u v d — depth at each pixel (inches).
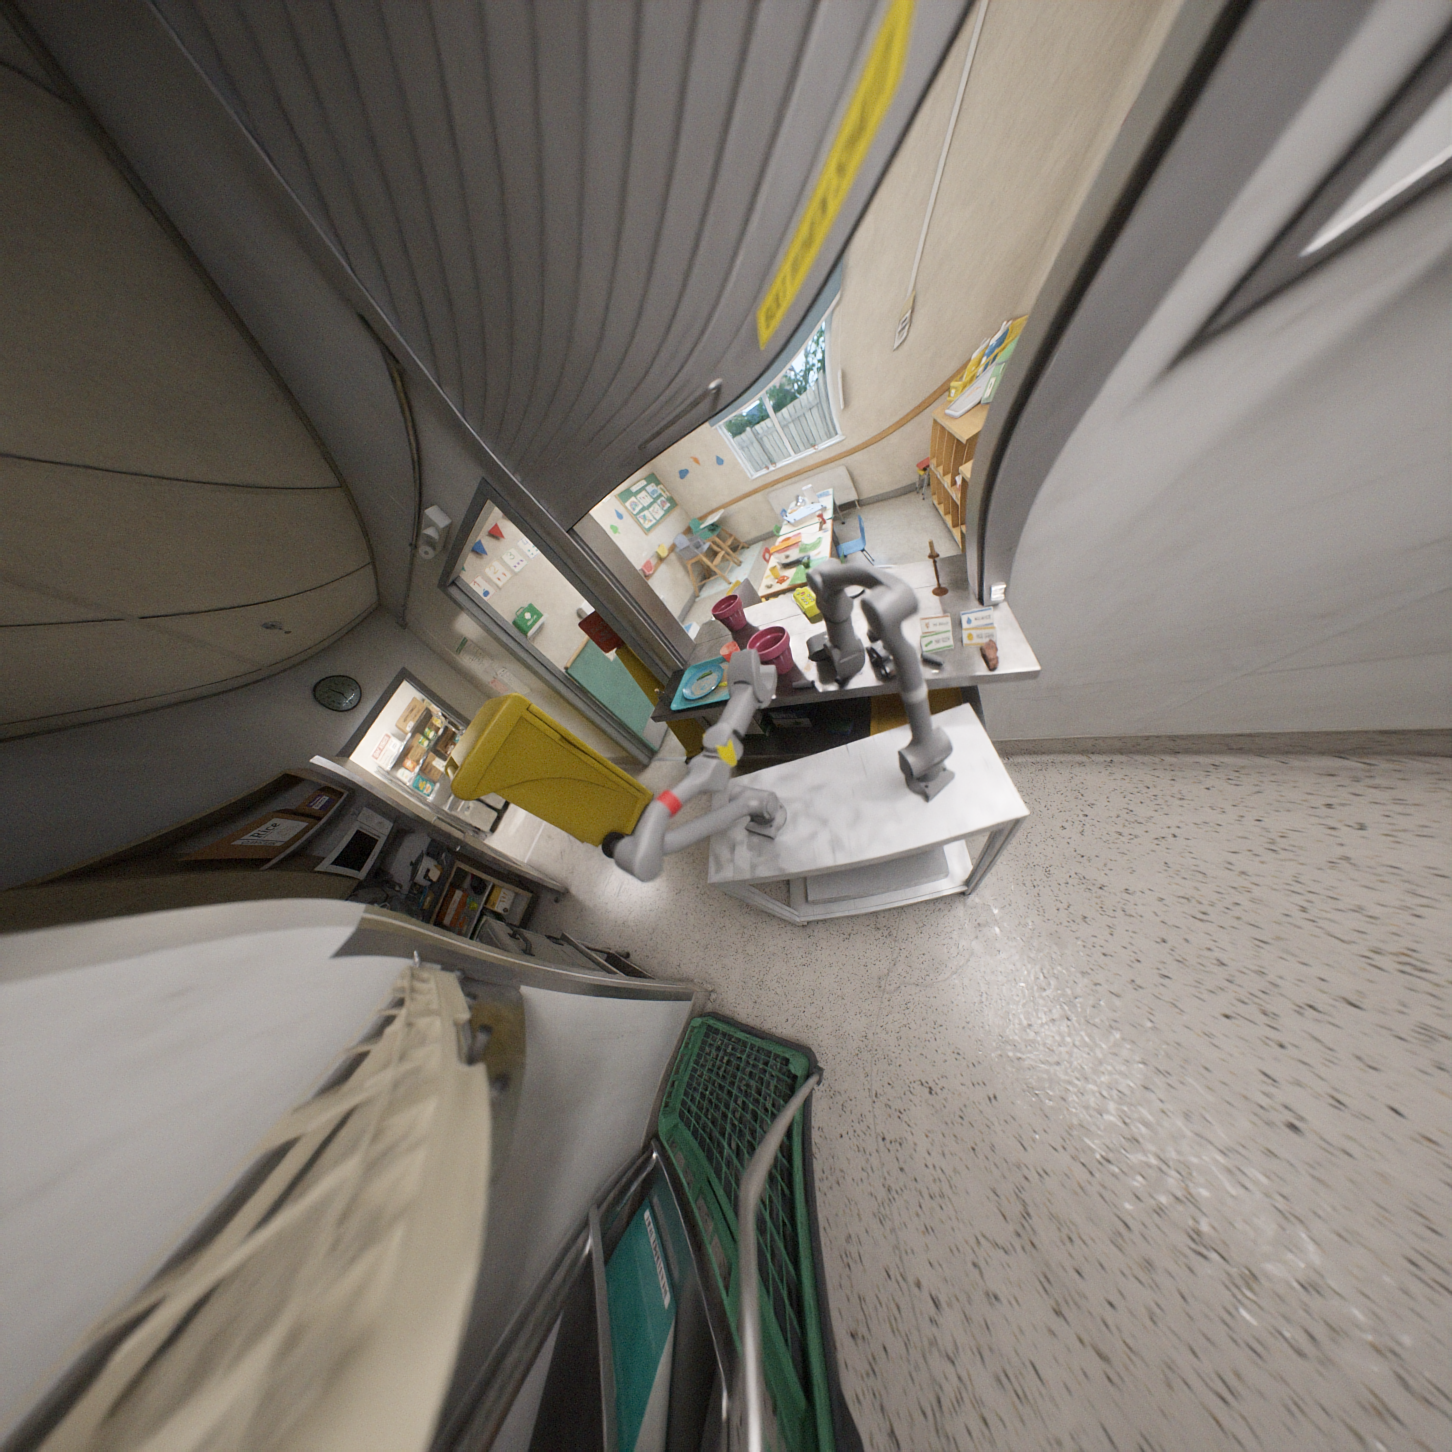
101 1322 14.97
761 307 17.19
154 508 37.14
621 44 15.77
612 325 19.70
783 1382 26.14
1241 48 13.72
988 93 75.78
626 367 21.00
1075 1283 25.22
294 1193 16.39
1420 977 26.30
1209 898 29.10
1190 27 15.01
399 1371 8.76
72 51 26.09
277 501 40.54
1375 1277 23.51
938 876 37.15
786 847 30.40
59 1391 15.23
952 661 26.74
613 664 98.41
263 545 43.17
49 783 53.30
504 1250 25.58
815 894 46.39
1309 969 26.90
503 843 143.65
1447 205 15.76
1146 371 17.23
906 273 84.00
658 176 16.51
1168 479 19.40
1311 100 14.72
